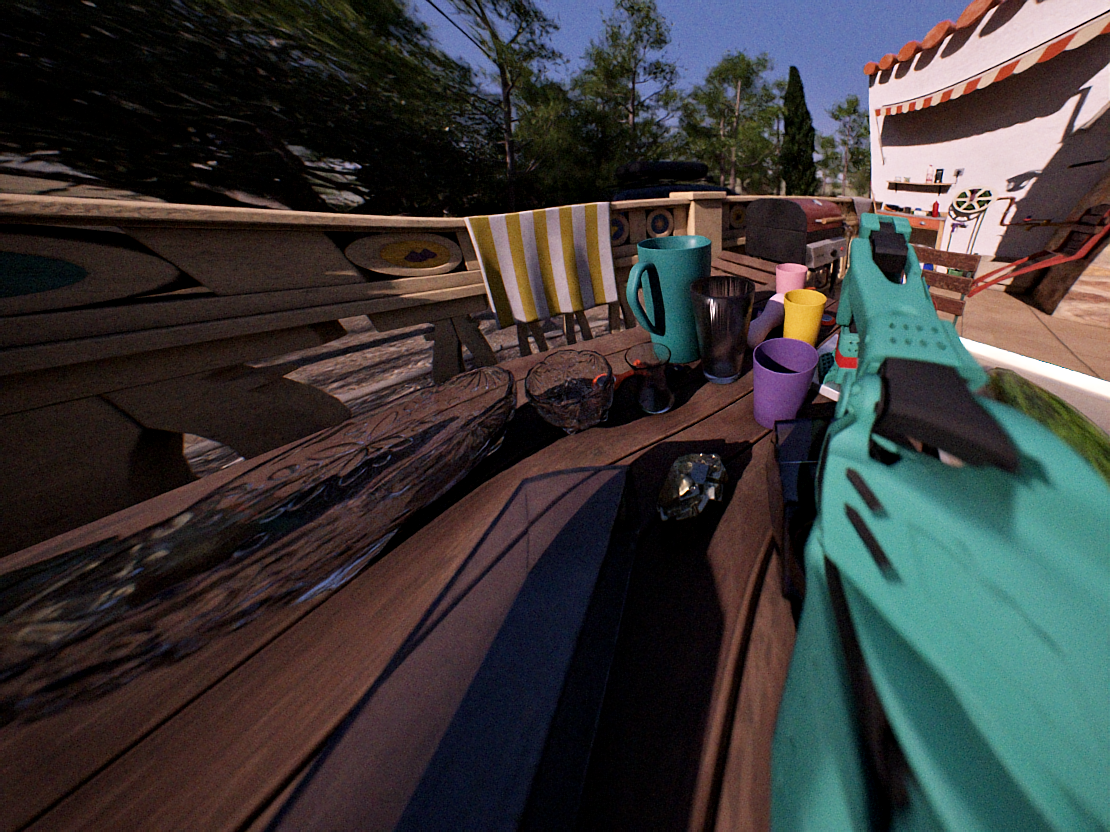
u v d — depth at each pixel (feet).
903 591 0.272
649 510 0.625
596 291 3.972
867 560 0.282
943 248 10.207
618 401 1.082
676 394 1.169
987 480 0.283
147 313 2.184
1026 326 5.893
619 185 15.147
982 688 0.258
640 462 0.765
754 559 0.552
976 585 0.254
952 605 0.259
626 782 0.451
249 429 2.476
